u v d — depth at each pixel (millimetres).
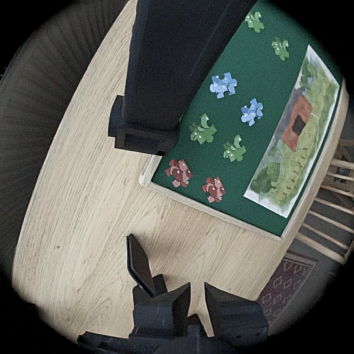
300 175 372
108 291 349
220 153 308
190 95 122
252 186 339
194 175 303
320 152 381
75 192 296
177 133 171
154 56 93
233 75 287
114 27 261
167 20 74
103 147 295
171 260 374
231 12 68
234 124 305
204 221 377
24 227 281
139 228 340
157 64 98
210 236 389
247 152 323
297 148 354
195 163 299
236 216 344
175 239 366
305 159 367
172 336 96
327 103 360
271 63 302
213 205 325
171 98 125
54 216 293
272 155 338
